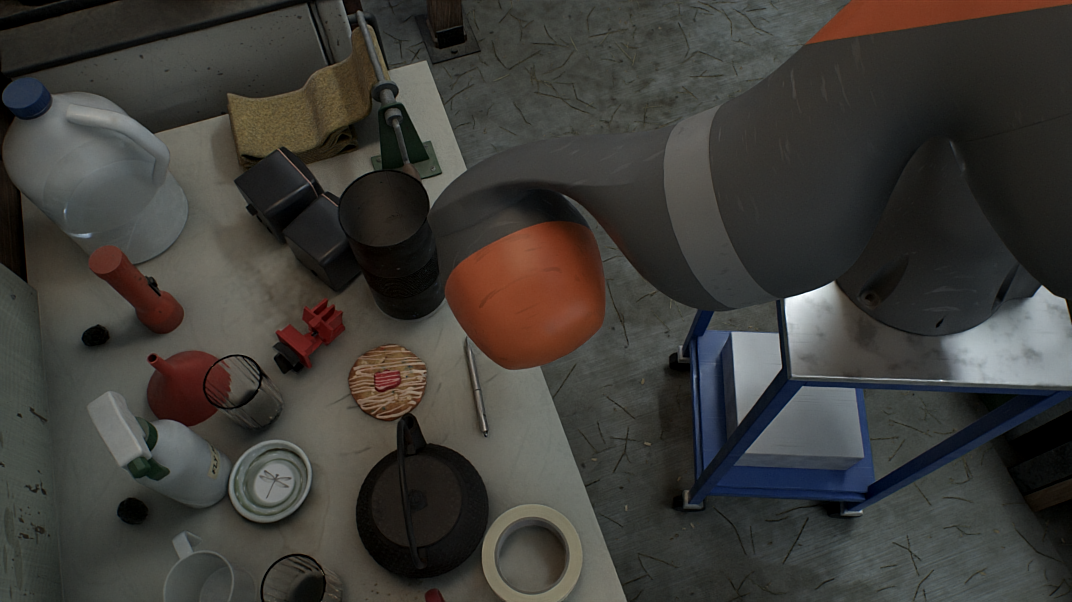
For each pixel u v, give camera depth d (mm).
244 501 933
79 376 1018
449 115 2308
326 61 1278
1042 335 1023
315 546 922
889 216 958
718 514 1810
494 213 607
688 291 522
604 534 1796
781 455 1548
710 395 1702
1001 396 1839
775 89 466
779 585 1742
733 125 482
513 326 595
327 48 1263
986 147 403
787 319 1039
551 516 895
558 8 2478
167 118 1270
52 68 1124
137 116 1247
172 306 1021
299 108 1157
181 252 1093
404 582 904
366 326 1041
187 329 1043
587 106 2313
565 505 937
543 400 993
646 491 1835
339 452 969
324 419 988
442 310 1049
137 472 731
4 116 1185
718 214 481
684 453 1871
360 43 1095
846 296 1052
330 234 1003
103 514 942
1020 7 372
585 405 1926
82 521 939
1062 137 372
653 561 1769
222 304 1058
